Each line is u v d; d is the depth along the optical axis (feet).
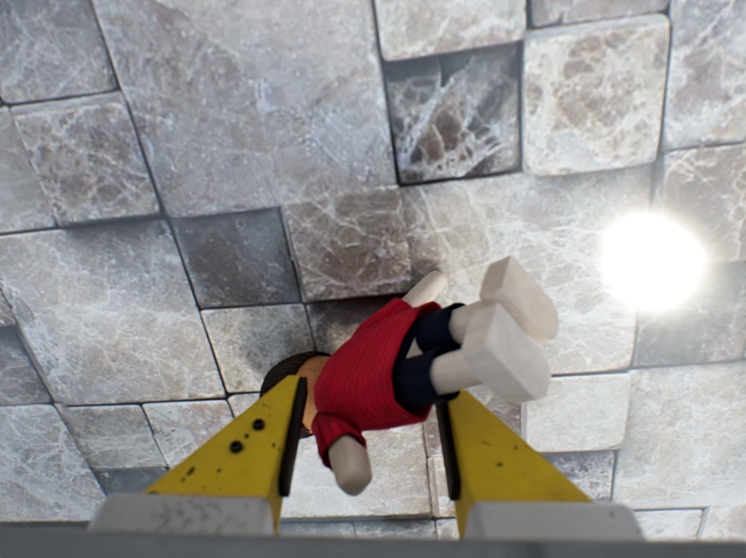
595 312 0.487
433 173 0.435
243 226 0.471
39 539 0.191
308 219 0.463
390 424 0.362
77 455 0.636
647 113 0.400
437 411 0.390
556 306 0.487
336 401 0.387
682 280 0.465
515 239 0.458
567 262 0.465
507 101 0.403
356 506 0.643
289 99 0.414
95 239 0.488
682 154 0.412
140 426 0.603
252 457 0.312
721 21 0.366
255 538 0.196
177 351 0.546
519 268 0.332
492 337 0.282
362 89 0.407
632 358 0.509
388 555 0.192
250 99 0.416
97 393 0.583
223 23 0.391
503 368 0.281
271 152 0.436
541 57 0.386
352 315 0.508
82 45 0.405
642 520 0.619
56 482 0.665
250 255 0.484
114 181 0.459
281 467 0.323
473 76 0.396
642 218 0.440
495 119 0.410
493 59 0.390
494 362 0.281
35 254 0.501
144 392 0.577
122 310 0.525
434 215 0.453
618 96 0.395
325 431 0.368
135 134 0.437
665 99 0.394
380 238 0.467
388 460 0.600
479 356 0.282
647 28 0.372
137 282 0.508
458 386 0.321
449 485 0.326
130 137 0.438
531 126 0.411
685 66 0.382
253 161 0.441
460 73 0.396
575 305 0.485
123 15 0.393
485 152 0.423
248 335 0.529
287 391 0.382
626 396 0.532
